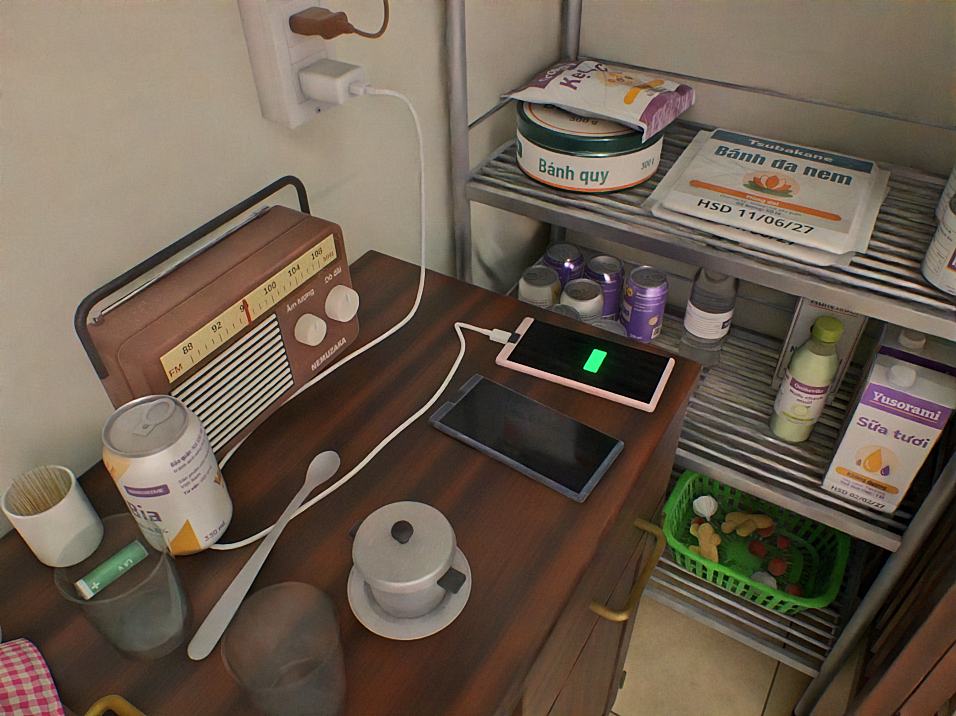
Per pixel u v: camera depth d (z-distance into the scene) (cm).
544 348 72.9
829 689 130.6
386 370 72.3
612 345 73.0
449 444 64.9
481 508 59.7
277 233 65.1
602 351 72.4
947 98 94.0
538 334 74.5
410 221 96.8
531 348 72.9
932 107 95.5
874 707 99.8
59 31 50.7
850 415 92.8
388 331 76.1
